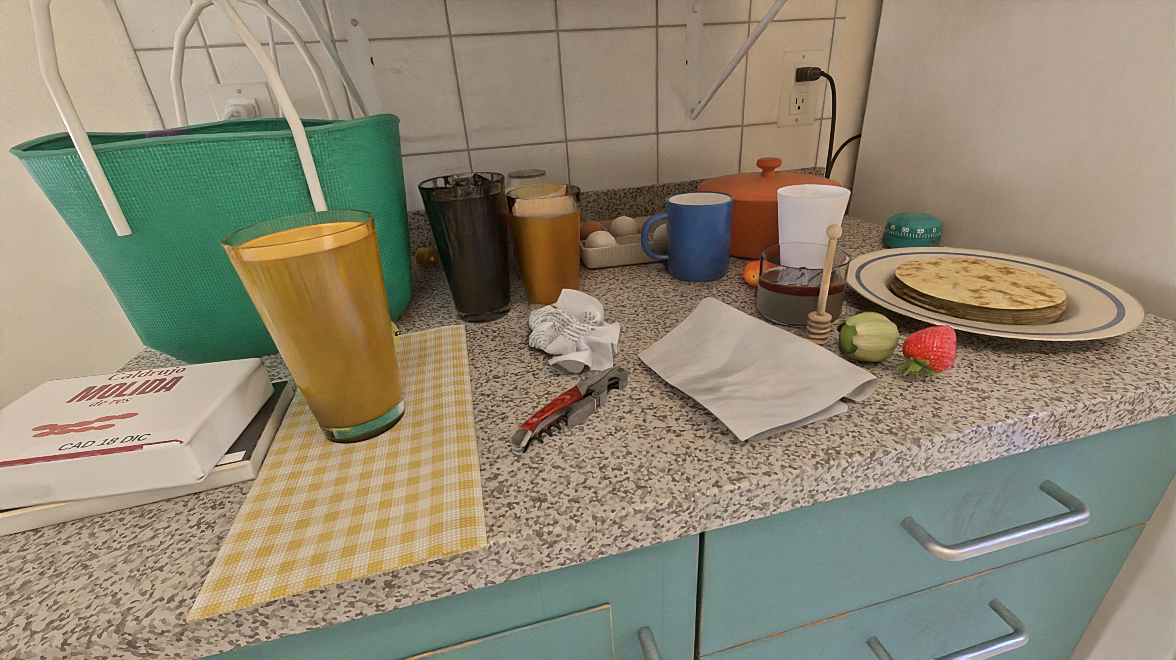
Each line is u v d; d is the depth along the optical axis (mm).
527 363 462
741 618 405
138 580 274
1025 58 593
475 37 692
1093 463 435
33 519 307
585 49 730
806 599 416
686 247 599
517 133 755
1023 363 414
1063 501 413
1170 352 416
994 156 645
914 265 554
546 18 702
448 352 484
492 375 447
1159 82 483
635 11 725
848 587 424
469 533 284
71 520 316
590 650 370
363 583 272
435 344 501
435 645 334
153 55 619
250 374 379
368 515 303
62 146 448
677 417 376
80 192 396
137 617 254
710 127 821
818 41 805
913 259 599
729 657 424
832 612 434
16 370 730
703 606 386
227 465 332
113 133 503
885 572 428
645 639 371
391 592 279
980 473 401
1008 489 420
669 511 305
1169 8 468
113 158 391
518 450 346
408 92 700
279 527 298
